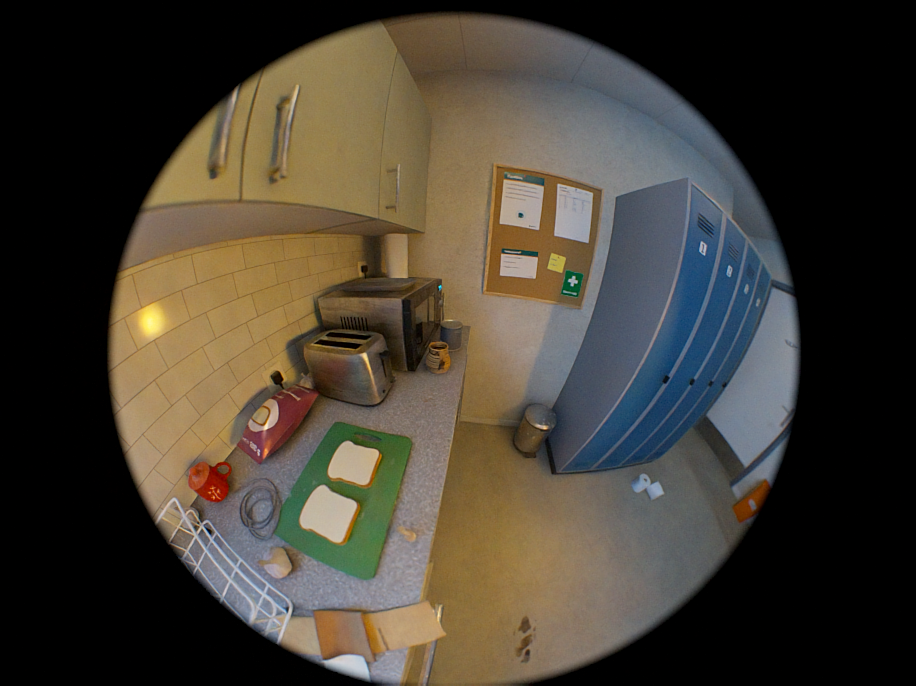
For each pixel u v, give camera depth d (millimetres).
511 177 664
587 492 938
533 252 850
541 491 1006
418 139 489
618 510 749
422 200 735
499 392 1371
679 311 417
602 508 801
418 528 256
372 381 483
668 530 444
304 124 109
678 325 443
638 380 601
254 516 170
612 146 424
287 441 364
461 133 565
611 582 339
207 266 187
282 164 109
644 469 968
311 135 135
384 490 309
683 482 701
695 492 558
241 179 84
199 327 198
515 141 555
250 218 166
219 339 259
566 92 292
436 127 552
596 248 757
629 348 635
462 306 1078
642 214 452
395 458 380
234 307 293
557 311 1002
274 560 105
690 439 1052
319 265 594
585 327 1017
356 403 511
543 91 326
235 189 83
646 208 417
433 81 359
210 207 70
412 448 420
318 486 273
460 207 796
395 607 116
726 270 246
